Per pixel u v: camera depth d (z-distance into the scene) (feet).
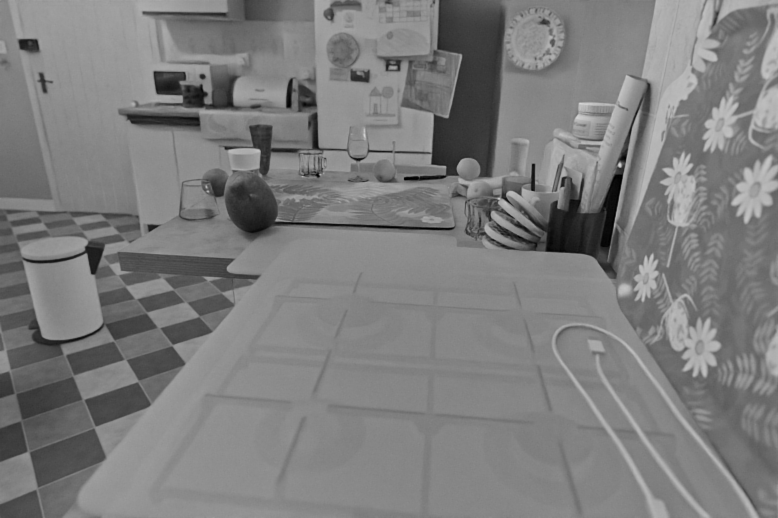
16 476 5.391
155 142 10.890
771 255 1.464
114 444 5.852
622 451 1.436
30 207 14.034
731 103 1.816
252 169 4.684
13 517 4.923
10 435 5.955
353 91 10.109
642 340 2.013
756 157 1.619
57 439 5.909
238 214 3.378
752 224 1.573
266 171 5.034
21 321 8.415
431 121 10.154
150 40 12.155
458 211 4.155
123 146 13.170
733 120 1.783
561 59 9.636
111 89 12.673
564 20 9.398
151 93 11.424
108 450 5.763
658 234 2.160
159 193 11.300
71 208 13.969
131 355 7.548
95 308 8.065
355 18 9.615
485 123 11.996
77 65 12.551
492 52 11.435
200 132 10.706
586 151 3.564
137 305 9.013
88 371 7.156
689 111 2.079
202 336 8.084
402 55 9.640
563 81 9.768
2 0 12.182
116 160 13.328
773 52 1.639
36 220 13.282
